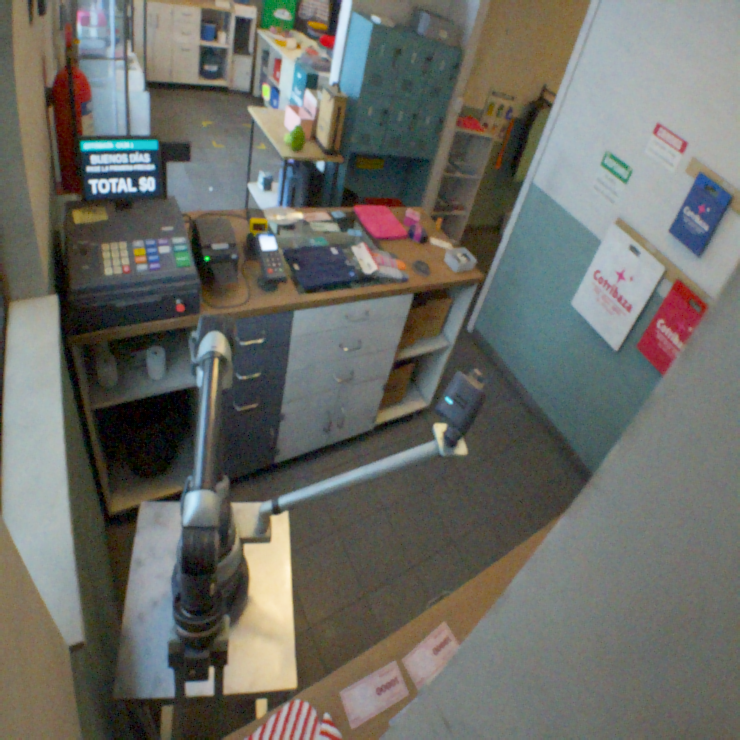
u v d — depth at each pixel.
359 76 2.994
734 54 1.784
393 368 2.695
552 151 2.788
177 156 1.446
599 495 0.140
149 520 1.006
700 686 0.114
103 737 0.703
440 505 2.444
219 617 0.529
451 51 3.207
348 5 2.940
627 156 2.375
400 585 2.076
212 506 0.537
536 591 0.168
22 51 0.847
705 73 1.933
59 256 1.481
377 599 2.000
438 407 0.720
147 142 1.348
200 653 0.514
